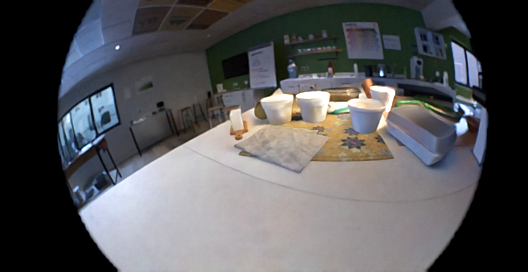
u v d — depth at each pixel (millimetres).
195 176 267
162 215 149
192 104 3989
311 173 239
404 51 1561
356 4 1709
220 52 3984
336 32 2230
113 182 848
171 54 3231
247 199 201
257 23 3001
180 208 174
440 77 1108
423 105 373
